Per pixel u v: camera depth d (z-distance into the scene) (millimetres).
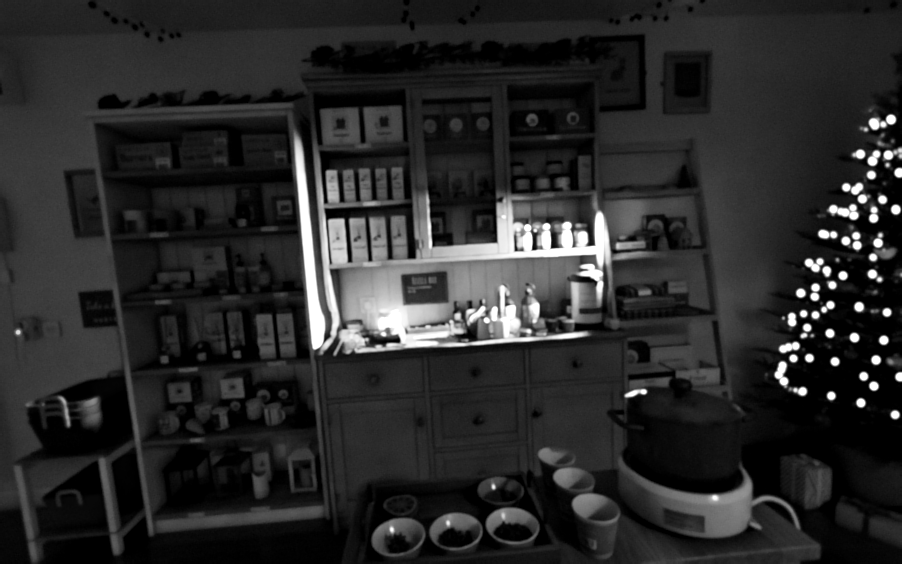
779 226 2364
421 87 1928
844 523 1755
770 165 2323
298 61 2111
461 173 2134
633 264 2334
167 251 2144
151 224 2011
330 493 1870
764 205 2345
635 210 2302
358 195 2066
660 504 591
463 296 2266
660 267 2346
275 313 1976
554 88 2039
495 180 1995
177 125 1852
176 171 1798
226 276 1934
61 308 2167
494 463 1910
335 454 1851
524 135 1992
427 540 605
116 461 2186
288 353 1958
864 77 2303
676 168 2291
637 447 630
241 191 2053
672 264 2348
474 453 1892
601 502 595
